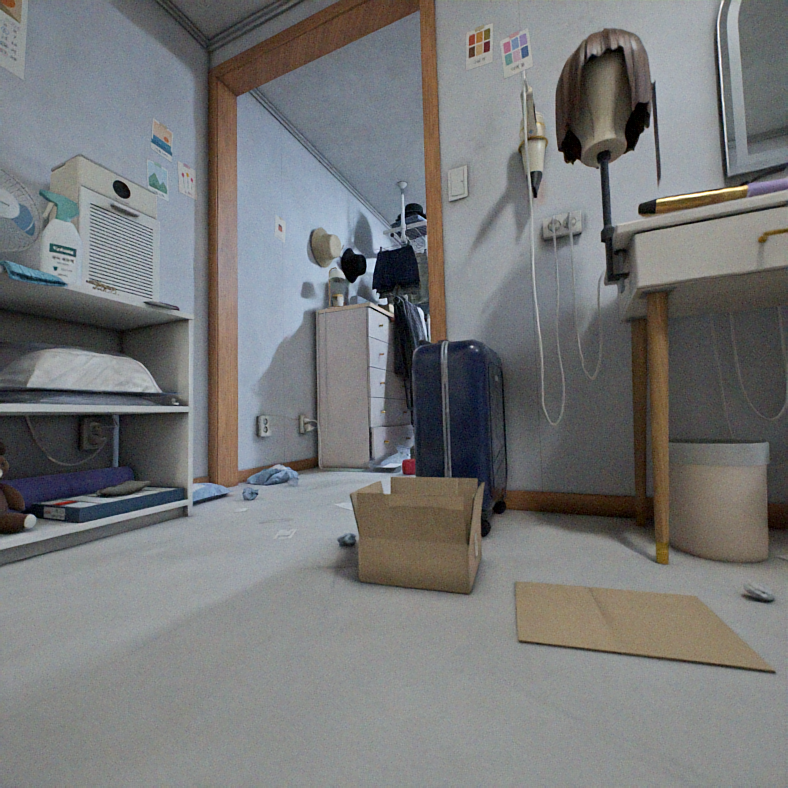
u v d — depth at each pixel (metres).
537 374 1.363
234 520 1.330
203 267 2.007
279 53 1.945
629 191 1.276
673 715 0.431
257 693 0.483
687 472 0.902
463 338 1.476
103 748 0.409
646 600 0.683
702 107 1.207
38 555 1.029
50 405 1.048
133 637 0.618
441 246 1.517
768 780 0.355
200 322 1.973
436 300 1.515
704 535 0.881
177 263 1.874
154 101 1.814
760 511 0.856
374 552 0.789
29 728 0.440
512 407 1.392
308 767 0.379
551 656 0.540
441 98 1.558
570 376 1.321
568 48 1.373
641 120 1.009
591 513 1.268
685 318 1.198
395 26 2.033
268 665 0.537
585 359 1.304
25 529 1.058
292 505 1.538
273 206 2.514
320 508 1.472
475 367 1.079
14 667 0.552
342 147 2.918
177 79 1.930
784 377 1.100
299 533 1.155
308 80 2.339
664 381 0.872
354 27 1.826
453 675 0.506
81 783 0.370
